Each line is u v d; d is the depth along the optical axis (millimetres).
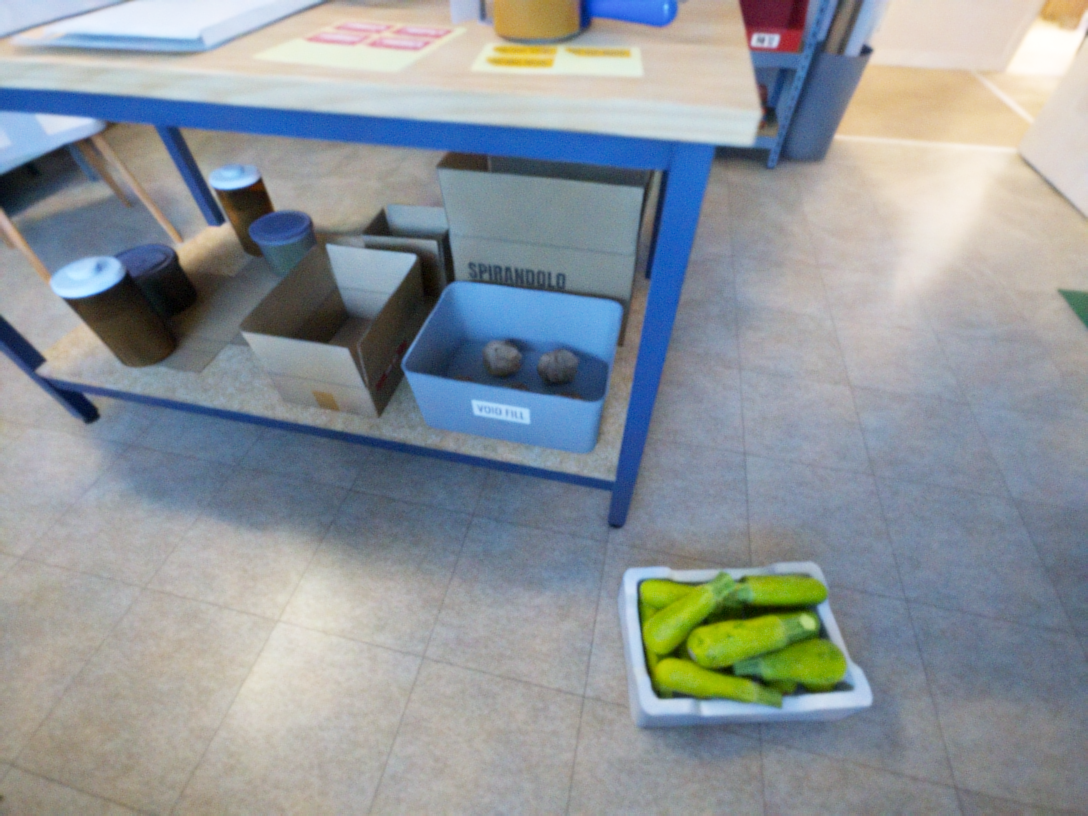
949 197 2155
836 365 1454
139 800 791
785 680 803
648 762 823
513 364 1100
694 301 1657
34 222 2016
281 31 636
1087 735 845
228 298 1339
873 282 1732
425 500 1156
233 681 904
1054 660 925
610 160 538
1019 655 931
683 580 939
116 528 1107
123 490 1173
